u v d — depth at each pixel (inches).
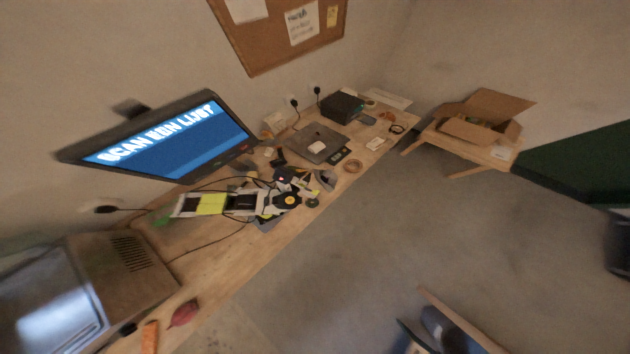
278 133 37.98
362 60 45.61
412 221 59.17
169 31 16.01
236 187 31.57
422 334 43.58
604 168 54.07
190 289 23.17
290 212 28.82
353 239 56.25
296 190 17.14
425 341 42.88
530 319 44.85
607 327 43.80
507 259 52.46
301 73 32.84
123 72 15.91
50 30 11.88
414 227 58.06
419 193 64.87
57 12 11.58
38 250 18.26
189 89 20.99
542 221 58.54
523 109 46.16
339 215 60.70
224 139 20.59
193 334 44.21
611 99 37.34
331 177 30.46
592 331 43.43
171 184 30.72
